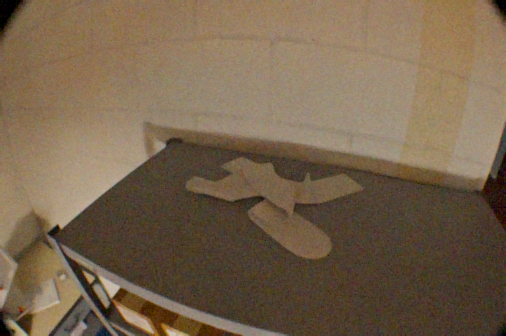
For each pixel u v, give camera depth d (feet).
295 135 2.080
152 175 1.805
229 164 1.981
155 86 2.214
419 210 1.528
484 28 1.155
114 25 2.005
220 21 1.790
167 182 1.732
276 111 2.030
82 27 2.091
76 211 3.743
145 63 2.127
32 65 2.570
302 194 1.654
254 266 1.137
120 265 1.060
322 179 1.839
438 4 1.235
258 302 0.963
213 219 1.419
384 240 1.287
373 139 1.903
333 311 0.918
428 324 0.791
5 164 3.732
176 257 1.152
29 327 2.753
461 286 0.932
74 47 2.239
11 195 3.976
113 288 4.804
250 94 2.022
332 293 1.001
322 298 0.980
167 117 2.334
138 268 1.062
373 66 1.648
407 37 1.457
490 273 0.956
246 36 1.803
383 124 1.823
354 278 1.069
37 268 4.050
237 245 1.252
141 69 2.167
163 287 0.989
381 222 1.426
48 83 2.617
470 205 1.569
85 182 3.242
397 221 1.431
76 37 2.169
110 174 2.962
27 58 2.542
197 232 1.318
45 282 3.787
